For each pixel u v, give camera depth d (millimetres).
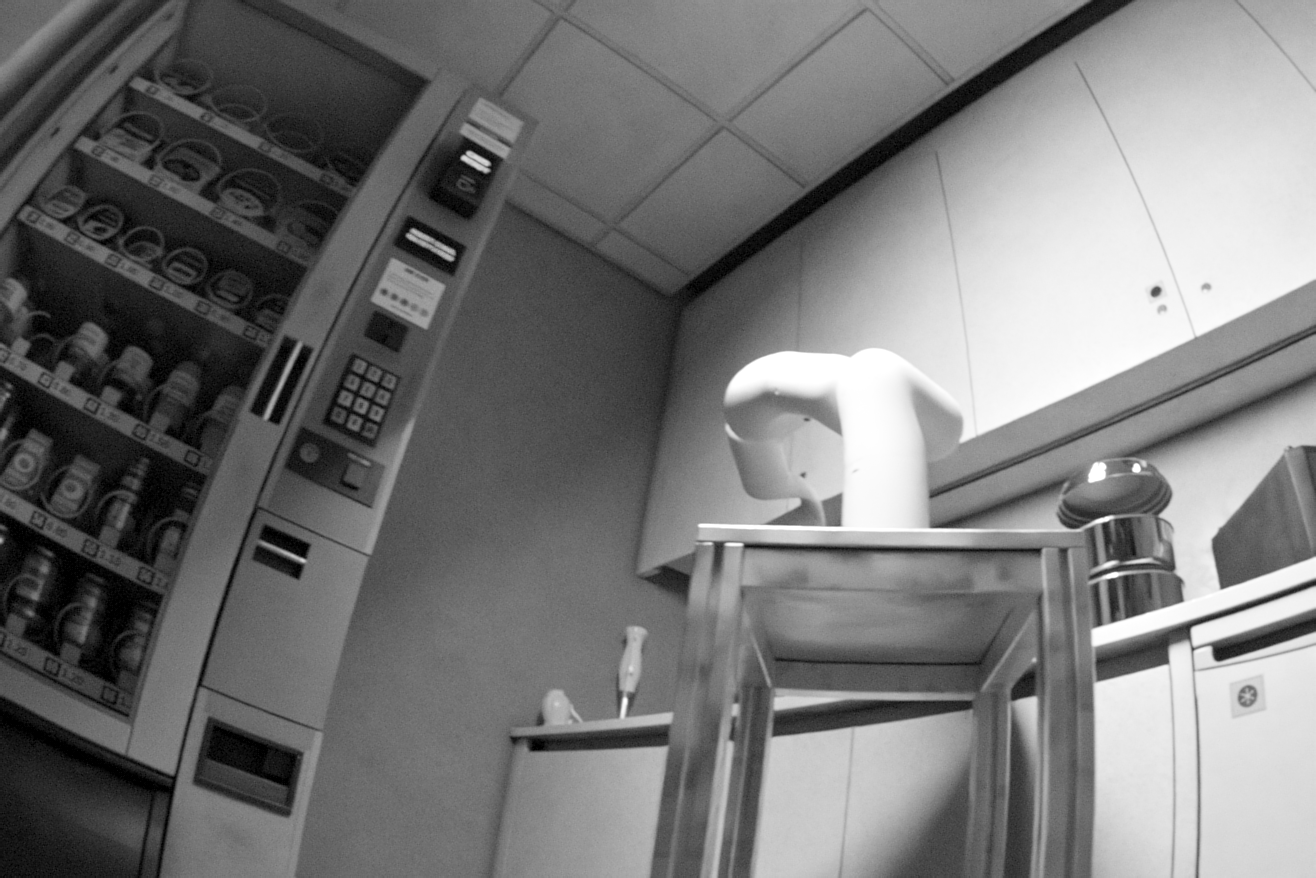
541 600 2096
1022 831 764
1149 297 1208
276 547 865
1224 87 1158
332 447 954
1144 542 858
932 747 932
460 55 1989
